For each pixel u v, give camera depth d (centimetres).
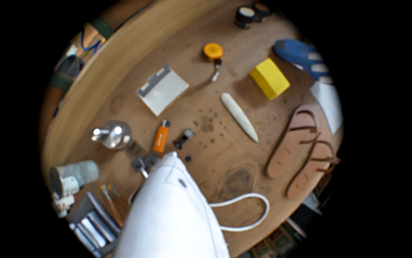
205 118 23.0
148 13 14.7
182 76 23.5
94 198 25.1
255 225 21.1
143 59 24.5
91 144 25.9
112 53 17.0
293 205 20.8
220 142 22.8
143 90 21.2
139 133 24.4
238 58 22.4
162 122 22.7
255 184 22.0
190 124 23.4
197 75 23.2
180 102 23.6
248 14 18.0
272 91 19.3
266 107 21.9
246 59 22.2
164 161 7.2
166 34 22.3
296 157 21.0
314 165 19.6
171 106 23.7
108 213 25.3
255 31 21.8
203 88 23.1
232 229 21.8
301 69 20.6
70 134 21.9
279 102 21.5
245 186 22.2
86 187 26.3
